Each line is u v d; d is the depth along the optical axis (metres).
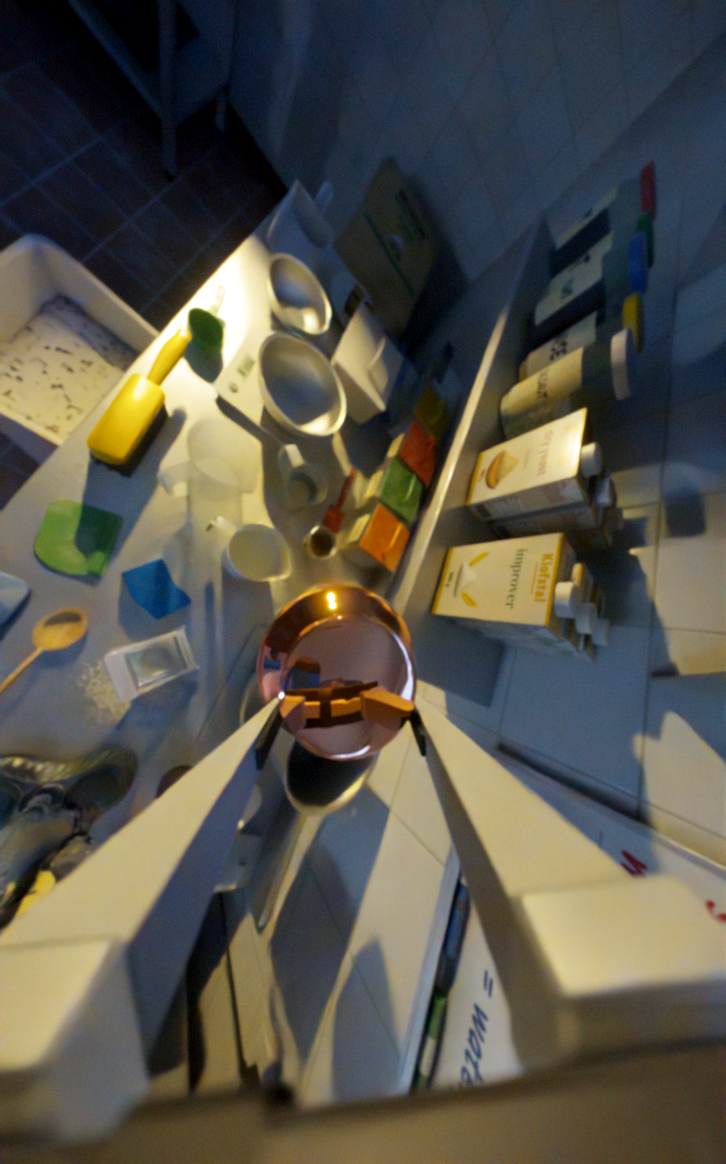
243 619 0.587
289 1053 0.403
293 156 1.335
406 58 1.026
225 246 1.343
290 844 0.567
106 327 0.673
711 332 0.435
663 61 0.883
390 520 0.679
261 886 0.568
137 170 1.132
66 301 0.631
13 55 0.928
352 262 1.101
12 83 0.927
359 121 1.182
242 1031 0.473
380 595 0.738
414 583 0.305
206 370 0.538
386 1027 0.336
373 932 0.395
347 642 0.094
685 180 0.640
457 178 1.222
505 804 0.059
